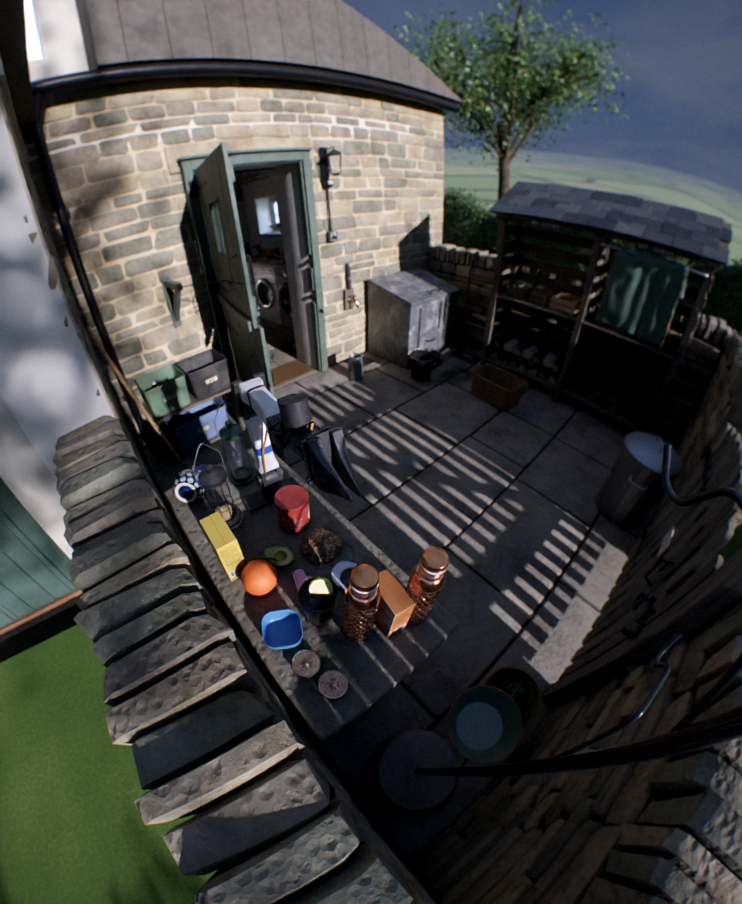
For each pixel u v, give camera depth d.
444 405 2.795
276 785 0.376
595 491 1.845
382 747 1.051
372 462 2.381
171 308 2.375
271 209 4.801
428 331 3.227
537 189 2.058
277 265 3.983
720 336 1.423
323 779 0.475
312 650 0.779
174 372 2.571
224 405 2.663
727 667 0.310
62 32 1.061
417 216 3.144
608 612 1.103
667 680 0.477
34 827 0.813
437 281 3.247
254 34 1.394
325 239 2.768
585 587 1.402
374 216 2.883
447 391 2.956
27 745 1.097
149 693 0.494
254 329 1.927
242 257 1.558
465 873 0.465
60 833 0.813
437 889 0.474
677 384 1.865
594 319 2.158
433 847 0.707
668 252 1.314
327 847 0.291
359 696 0.676
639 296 1.599
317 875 0.261
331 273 2.994
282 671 0.746
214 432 2.746
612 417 2.198
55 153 1.439
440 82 2.161
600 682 0.790
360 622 0.693
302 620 0.844
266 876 0.267
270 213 4.858
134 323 2.320
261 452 1.030
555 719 0.917
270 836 0.322
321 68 1.742
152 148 1.721
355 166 2.499
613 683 0.719
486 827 0.622
